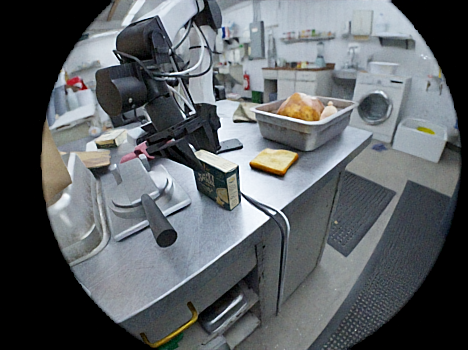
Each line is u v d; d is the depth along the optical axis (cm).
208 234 30.2
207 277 26.3
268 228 33.5
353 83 260.5
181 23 34.2
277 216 34.2
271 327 76.8
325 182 45.4
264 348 68.9
